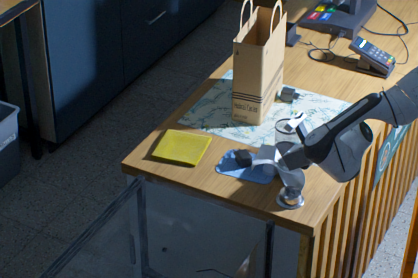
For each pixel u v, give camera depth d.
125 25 4.383
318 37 3.293
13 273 3.507
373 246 3.415
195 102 2.902
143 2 4.482
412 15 3.466
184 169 2.594
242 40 2.740
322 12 3.396
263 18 2.860
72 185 3.999
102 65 4.291
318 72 3.074
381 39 3.288
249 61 2.658
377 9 3.505
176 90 4.695
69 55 3.991
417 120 3.482
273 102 2.900
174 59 4.976
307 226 2.387
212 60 4.969
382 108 2.233
